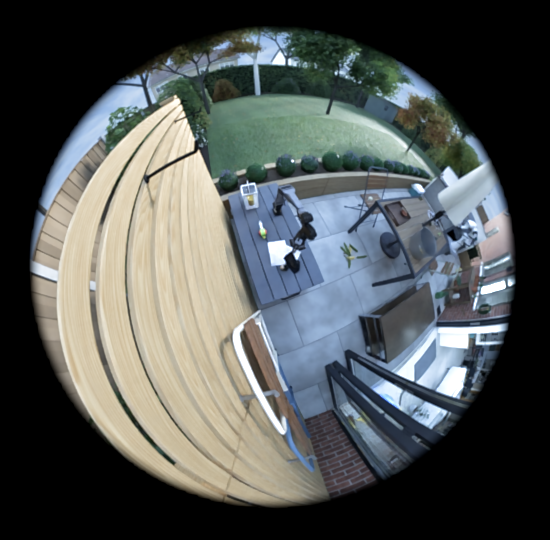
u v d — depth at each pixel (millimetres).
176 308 239
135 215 165
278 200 1014
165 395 98
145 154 169
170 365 142
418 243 842
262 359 412
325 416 1075
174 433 59
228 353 372
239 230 1194
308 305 1572
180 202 375
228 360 343
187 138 521
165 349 150
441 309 1471
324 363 1387
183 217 373
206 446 75
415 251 901
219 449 85
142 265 164
